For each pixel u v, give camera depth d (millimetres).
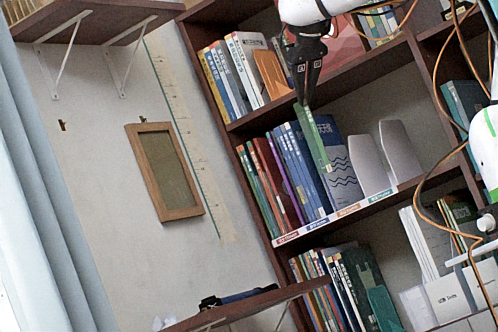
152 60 3305
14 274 2428
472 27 3205
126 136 3071
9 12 2828
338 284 3287
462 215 3199
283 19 2773
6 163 2431
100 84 3069
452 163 3092
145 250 2948
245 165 3370
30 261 2411
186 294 3012
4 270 2511
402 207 3476
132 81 3190
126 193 2977
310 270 3326
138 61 3250
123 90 3140
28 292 2414
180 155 3197
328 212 3281
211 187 3293
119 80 3134
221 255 3204
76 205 2805
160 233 3025
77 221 2502
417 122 3440
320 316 3340
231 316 2786
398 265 3491
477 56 3348
